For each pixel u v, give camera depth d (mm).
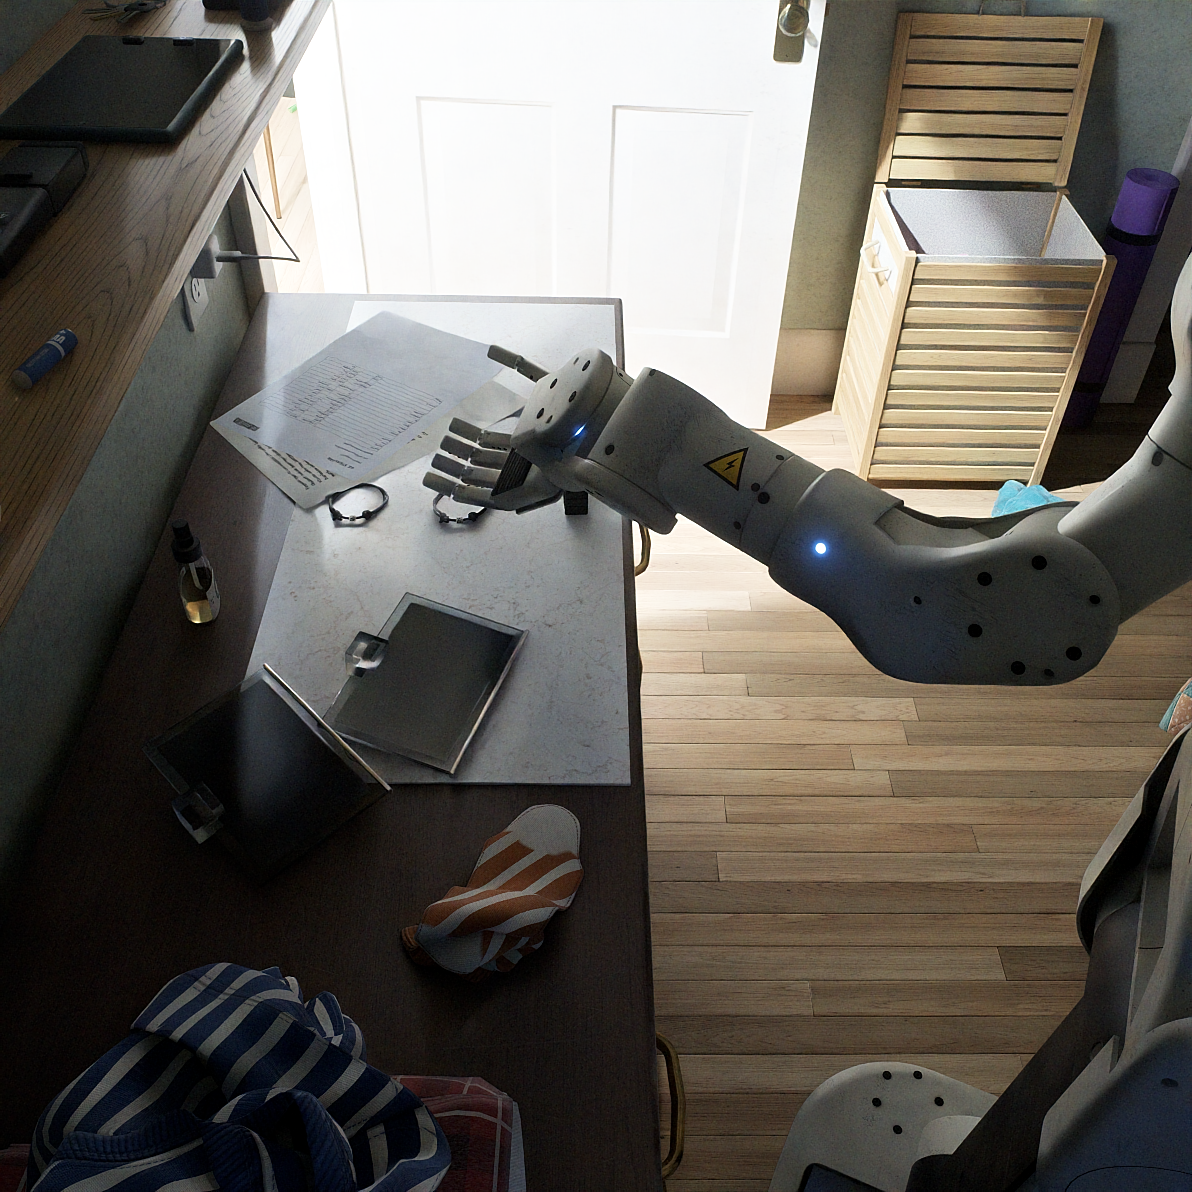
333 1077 636
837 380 2816
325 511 1188
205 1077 631
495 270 2551
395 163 2397
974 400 2474
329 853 891
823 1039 1688
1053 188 2574
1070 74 2369
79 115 792
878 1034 1695
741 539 779
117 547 1120
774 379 2894
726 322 2609
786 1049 1675
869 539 724
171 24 964
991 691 2199
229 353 1474
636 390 809
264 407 1324
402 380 1366
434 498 1200
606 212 2443
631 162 2368
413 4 2183
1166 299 2746
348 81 2327
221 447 1269
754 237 2460
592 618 1082
